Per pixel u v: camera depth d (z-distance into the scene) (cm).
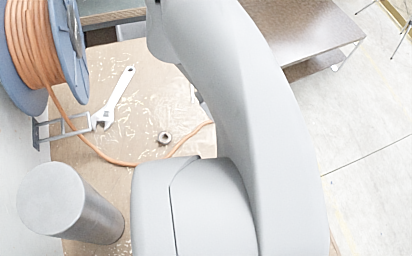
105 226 35.5
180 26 10.2
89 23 85.5
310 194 8.5
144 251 7.4
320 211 8.6
